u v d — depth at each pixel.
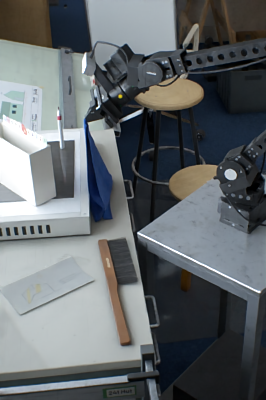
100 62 3.482
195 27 3.624
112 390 1.117
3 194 1.660
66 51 2.886
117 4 3.217
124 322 1.333
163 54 1.479
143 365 1.159
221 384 1.922
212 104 4.312
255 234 1.582
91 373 1.272
